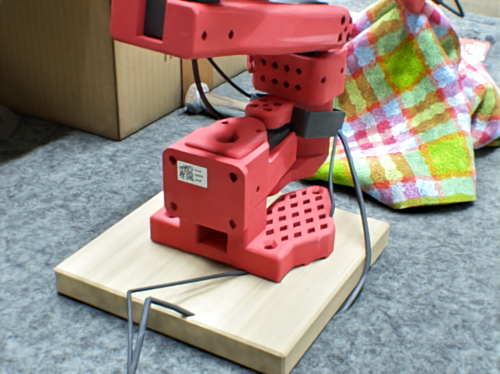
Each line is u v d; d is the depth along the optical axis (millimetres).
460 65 619
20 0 612
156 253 452
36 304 436
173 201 428
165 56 645
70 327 420
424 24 575
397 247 498
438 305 445
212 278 423
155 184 563
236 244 431
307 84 453
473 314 439
